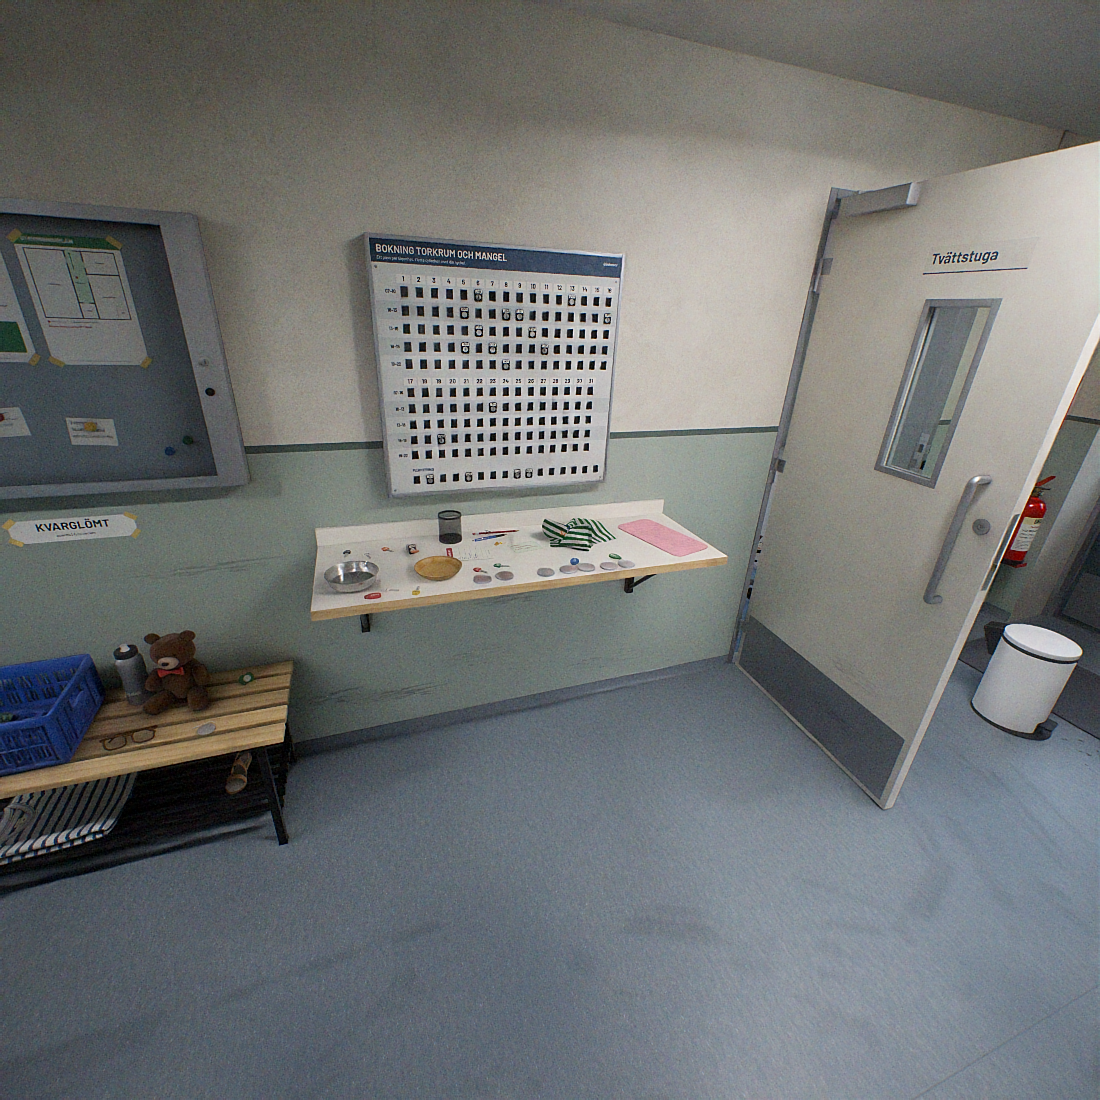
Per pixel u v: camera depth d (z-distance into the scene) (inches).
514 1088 47.92
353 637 77.36
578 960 57.59
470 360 65.44
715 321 76.38
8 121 46.02
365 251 57.26
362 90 53.07
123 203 50.55
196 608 68.14
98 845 61.41
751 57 63.85
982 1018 54.17
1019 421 55.97
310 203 55.32
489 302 63.46
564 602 87.82
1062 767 85.94
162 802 73.53
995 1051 51.74
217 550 66.13
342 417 64.78
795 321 80.88
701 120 64.82
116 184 49.87
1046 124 80.97
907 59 63.09
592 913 62.16
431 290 62.28
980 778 83.17
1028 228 53.67
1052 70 64.25
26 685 65.02
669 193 67.04
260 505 65.69
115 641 66.44
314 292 58.60
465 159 58.31
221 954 56.79
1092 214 48.89
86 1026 50.78
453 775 79.72
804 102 68.10
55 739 55.29
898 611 71.49
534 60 56.80
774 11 54.47
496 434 70.40
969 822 75.66
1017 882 67.70
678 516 88.56
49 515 58.70
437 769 80.64
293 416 62.91
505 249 61.71
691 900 64.00
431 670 84.37
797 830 73.38
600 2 54.19
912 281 65.53
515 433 72.91
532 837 70.84
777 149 69.37
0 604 60.59
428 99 55.11
